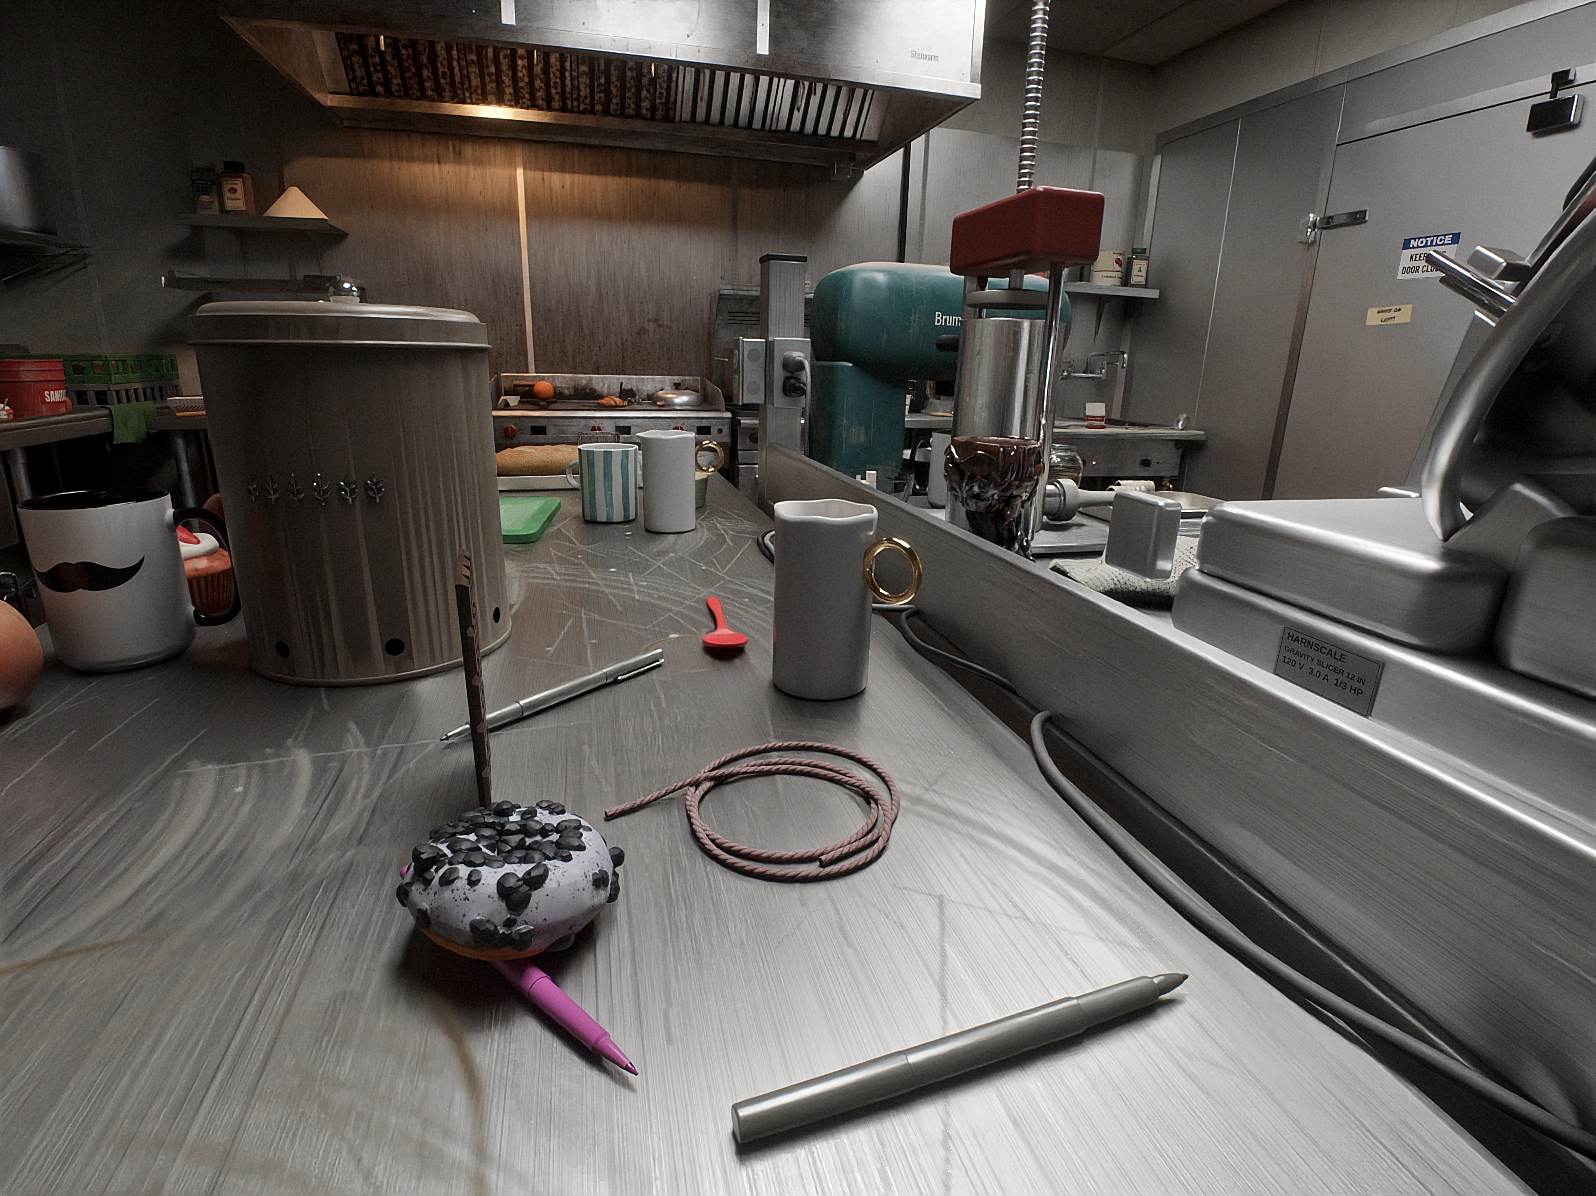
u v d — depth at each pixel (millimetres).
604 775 417
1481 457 413
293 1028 252
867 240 3604
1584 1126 217
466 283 3216
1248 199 3248
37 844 337
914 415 3362
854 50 2343
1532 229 2235
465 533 542
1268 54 3089
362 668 514
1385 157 2658
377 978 275
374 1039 249
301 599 495
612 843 359
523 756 434
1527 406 384
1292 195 3038
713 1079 241
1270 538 512
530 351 3359
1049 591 487
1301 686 481
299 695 499
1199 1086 241
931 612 660
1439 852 259
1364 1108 233
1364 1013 256
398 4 2008
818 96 3071
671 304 3459
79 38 2634
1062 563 831
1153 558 592
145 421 2443
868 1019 265
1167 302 3758
